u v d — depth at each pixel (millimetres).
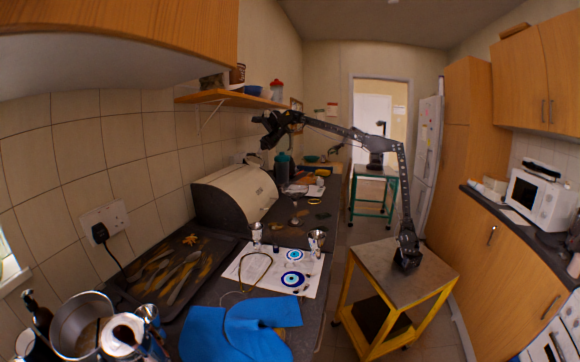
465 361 565
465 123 1110
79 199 311
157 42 216
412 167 2504
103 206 374
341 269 1693
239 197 682
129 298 320
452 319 913
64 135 249
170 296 368
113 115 385
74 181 295
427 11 1050
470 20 859
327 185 1195
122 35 153
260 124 1378
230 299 396
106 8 102
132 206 491
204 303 376
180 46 260
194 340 277
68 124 254
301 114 815
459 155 1242
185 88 647
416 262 683
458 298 922
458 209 1188
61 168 254
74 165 291
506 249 584
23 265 125
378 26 1644
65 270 246
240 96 685
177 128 652
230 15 366
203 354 251
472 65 870
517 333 289
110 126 384
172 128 627
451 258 1173
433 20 1162
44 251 195
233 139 1056
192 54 308
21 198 143
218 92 554
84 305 219
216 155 922
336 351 923
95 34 117
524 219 566
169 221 654
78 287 274
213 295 403
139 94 456
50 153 218
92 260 337
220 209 669
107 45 156
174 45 248
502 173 1034
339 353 906
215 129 887
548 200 381
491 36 795
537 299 262
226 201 650
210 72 454
